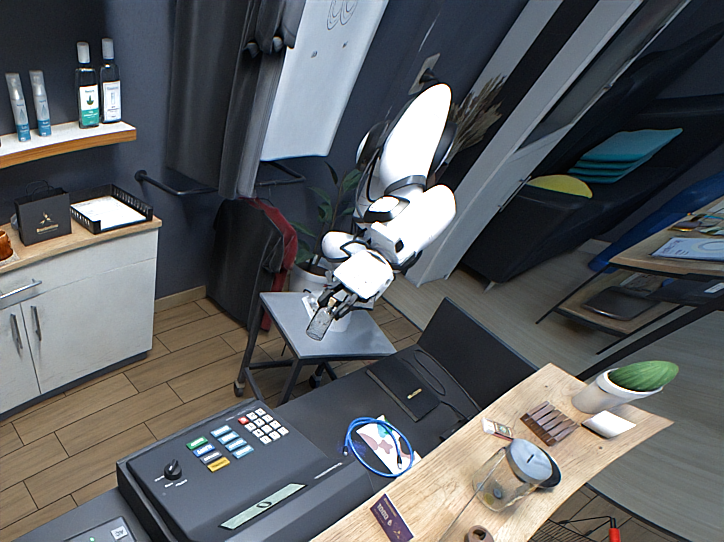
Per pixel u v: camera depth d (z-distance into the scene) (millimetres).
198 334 2295
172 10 1154
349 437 1052
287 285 2580
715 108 2679
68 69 1114
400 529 640
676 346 2529
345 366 2242
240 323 2357
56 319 1626
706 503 1919
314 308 1488
